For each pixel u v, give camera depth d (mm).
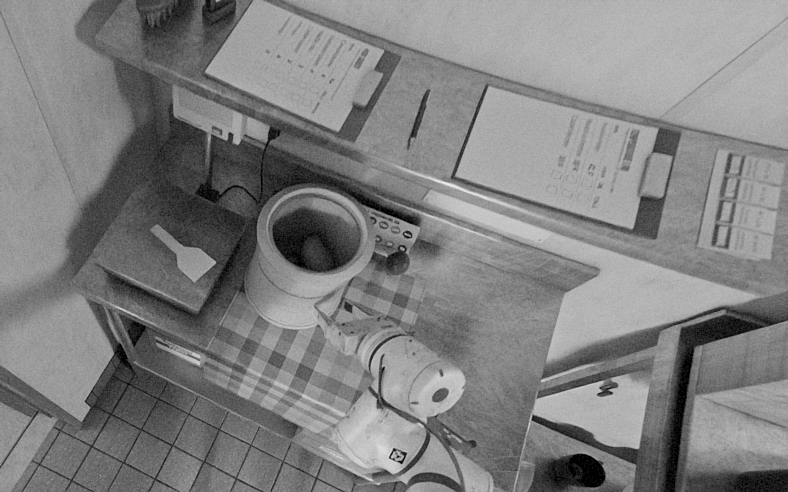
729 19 702
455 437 997
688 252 730
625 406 1522
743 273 719
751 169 781
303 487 1834
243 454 1868
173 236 1107
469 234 1140
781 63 723
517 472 1019
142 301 1121
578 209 747
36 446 1841
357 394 1061
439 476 698
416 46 860
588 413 1642
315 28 866
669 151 791
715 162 787
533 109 816
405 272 1185
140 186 1241
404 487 1855
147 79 1184
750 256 728
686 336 1128
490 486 718
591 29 753
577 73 804
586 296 1191
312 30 864
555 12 752
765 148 799
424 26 831
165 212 1130
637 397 1459
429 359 705
